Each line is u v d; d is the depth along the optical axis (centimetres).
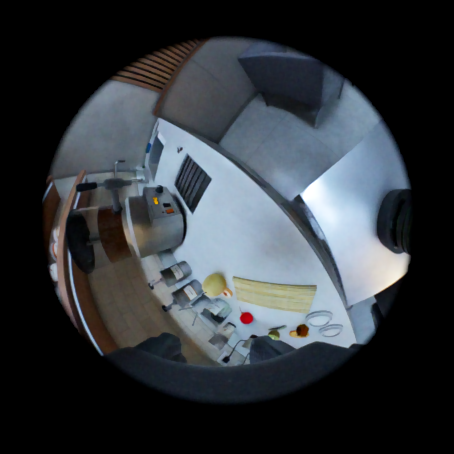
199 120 79.2
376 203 9.0
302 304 16.6
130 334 15.2
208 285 27.5
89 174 36.6
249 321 25.1
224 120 94.3
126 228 21.3
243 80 47.7
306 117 53.9
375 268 8.8
